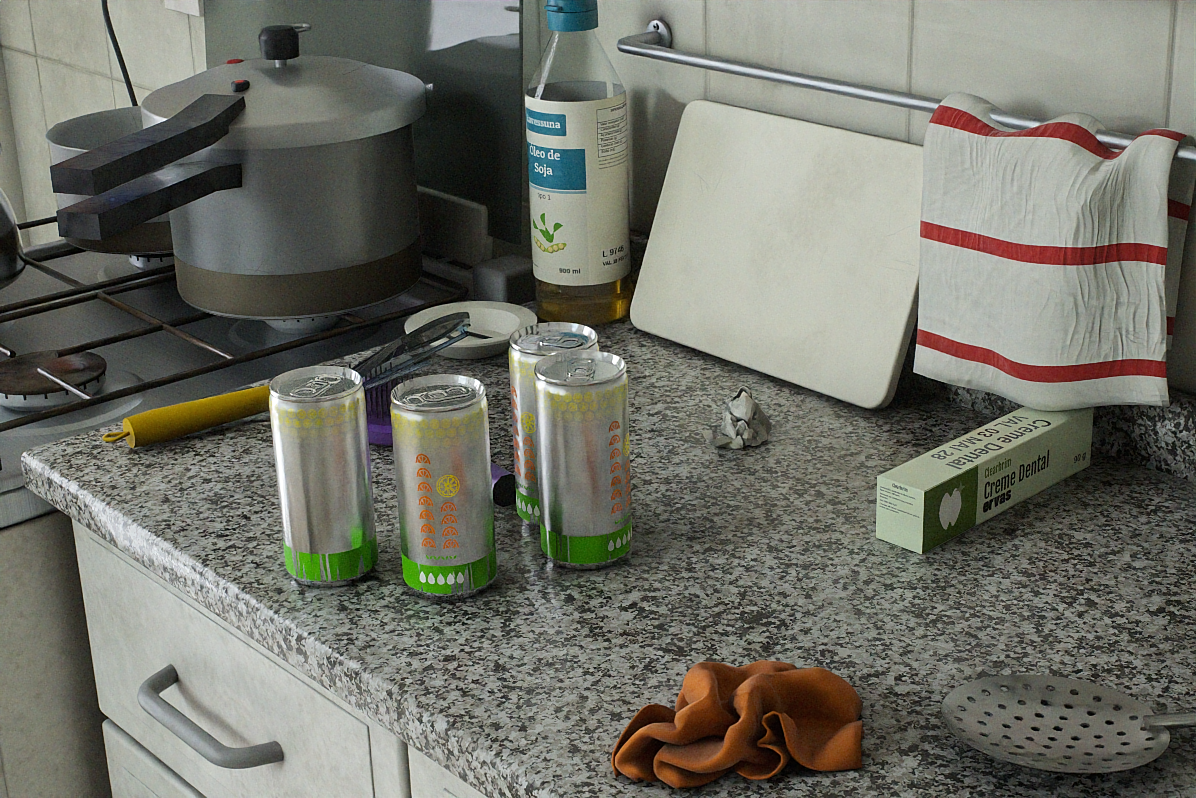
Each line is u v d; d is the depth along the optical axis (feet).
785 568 3.539
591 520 3.509
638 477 3.950
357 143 4.770
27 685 4.419
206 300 4.912
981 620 3.327
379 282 4.927
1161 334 3.677
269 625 3.453
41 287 5.626
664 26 4.761
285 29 4.885
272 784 3.814
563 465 3.476
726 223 4.591
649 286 4.757
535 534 3.710
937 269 4.008
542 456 3.507
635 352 4.653
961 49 4.082
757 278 4.500
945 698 3.005
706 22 4.662
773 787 2.862
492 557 3.483
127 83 6.446
